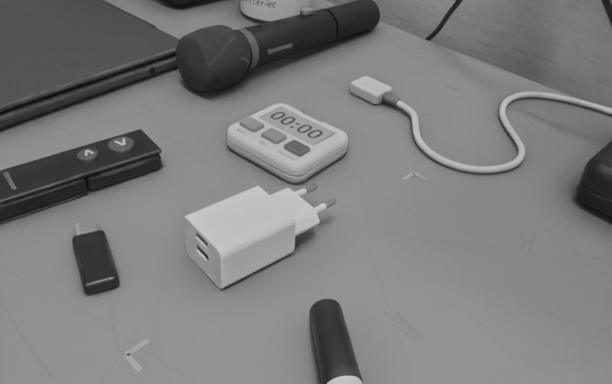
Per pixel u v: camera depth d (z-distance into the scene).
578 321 0.313
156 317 0.300
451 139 0.453
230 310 0.306
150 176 0.395
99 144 0.393
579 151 0.449
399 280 0.330
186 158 0.414
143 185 0.387
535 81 0.576
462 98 0.508
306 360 0.284
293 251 0.339
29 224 0.351
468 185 0.406
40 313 0.298
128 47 0.506
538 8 0.546
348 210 0.377
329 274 0.331
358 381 0.258
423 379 0.279
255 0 0.602
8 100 0.424
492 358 0.291
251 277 0.326
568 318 0.315
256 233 0.313
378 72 0.540
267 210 0.328
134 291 0.313
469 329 0.305
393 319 0.308
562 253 0.356
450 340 0.299
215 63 0.462
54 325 0.293
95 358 0.279
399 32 0.618
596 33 0.519
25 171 0.365
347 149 0.434
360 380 0.260
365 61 0.557
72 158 0.379
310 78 0.523
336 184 0.399
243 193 0.339
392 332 0.301
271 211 0.328
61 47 0.499
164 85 0.498
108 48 0.502
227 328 0.297
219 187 0.389
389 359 0.287
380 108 0.486
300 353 0.287
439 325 0.306
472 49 0.611
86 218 0.358
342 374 0.257
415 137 0.444
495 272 0.340
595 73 0.533
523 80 0.543
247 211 0.326
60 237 0.343
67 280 0.317
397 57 0.568
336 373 0.258
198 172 0.401
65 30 0.527
